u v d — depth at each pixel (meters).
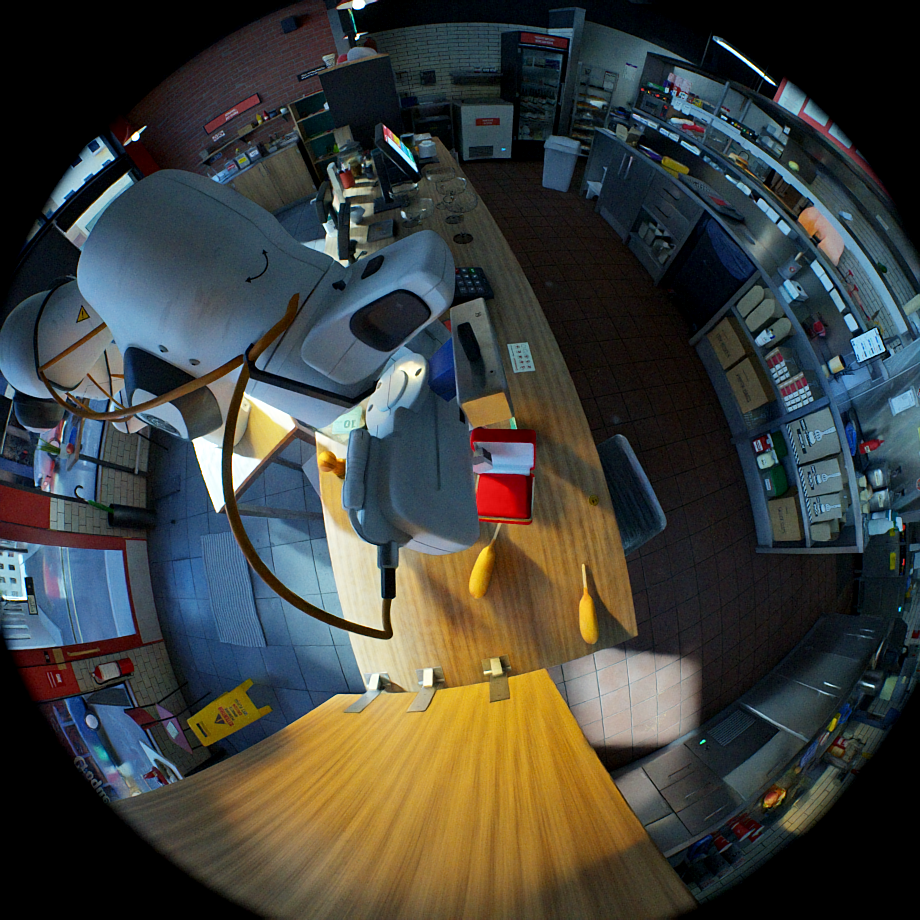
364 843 0.080
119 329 0.055
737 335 1.235
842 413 0.603
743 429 1.373
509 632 0.535
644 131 1.074
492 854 0.073
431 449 0.171
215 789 0.082
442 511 0.154
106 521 1.052
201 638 1.326
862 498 0.494
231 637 1.333
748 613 1.246
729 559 1.348
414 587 0.562
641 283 1.817
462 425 0.209
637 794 0.736
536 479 0.601
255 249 0.073
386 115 0.860
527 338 0.676
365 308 0.095
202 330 0.075
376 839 0.087
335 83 0.509
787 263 0.702
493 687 0.431
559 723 0.260
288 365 0.103
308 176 1.997
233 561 1.453
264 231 0.074
